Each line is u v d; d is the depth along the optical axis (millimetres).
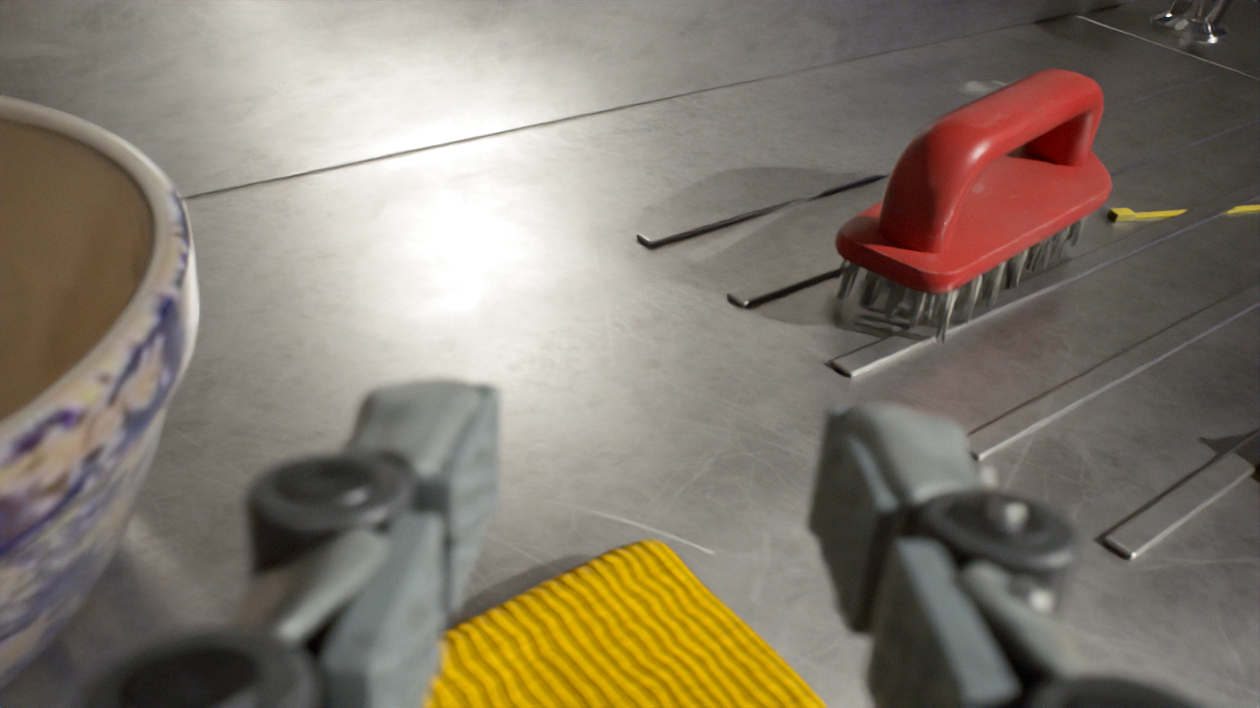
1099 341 409
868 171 508
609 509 308
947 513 90
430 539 83
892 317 409
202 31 393
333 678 68
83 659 251
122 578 271
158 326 194
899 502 93
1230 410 380
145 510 291
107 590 268
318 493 85
